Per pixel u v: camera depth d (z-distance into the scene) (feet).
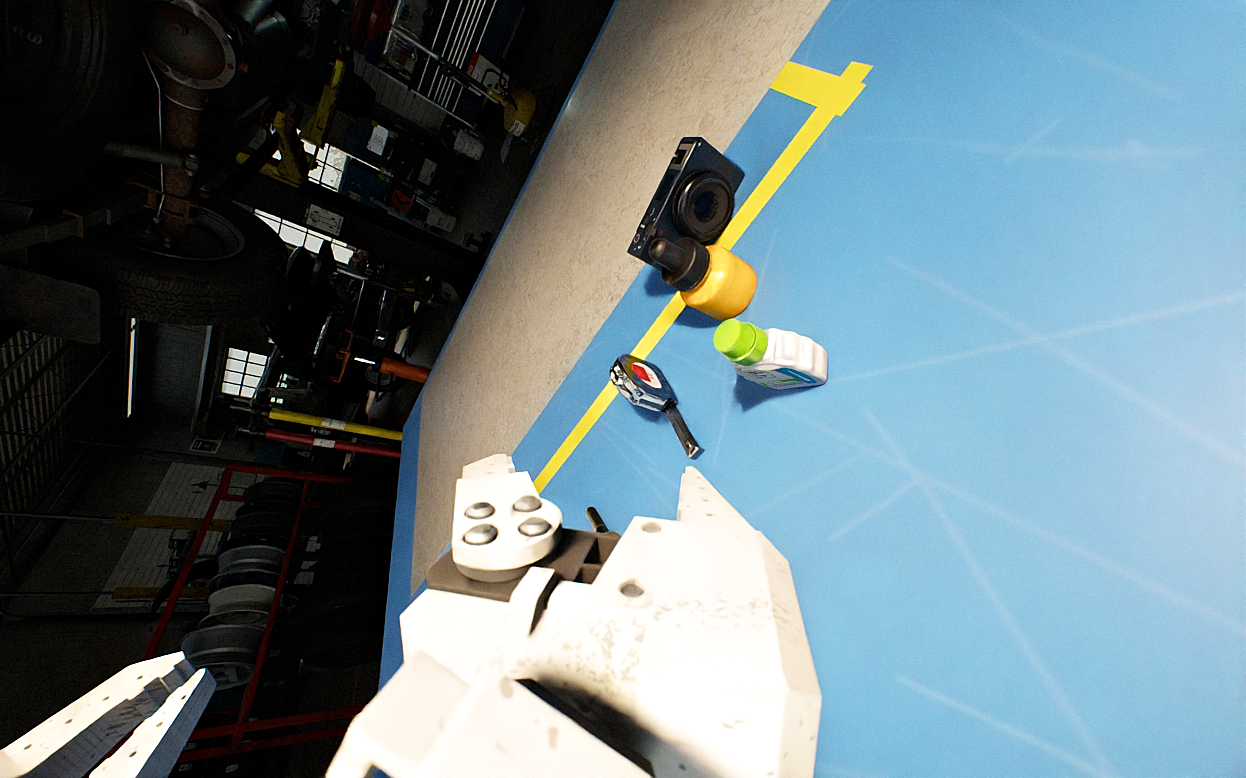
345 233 13.321
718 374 1.121
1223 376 0.498
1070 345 0.607
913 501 0.707
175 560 19.426
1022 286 0.667
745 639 0.202
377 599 10.663
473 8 19.018
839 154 0.999
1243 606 0.451
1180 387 0.521
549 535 0.270
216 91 6.919
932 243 0.787
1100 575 0.532
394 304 23.235
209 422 33.208
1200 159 0.555
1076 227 0.634
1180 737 0.460
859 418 0.810
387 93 22.887
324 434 14.684
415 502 3.172
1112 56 0.652
